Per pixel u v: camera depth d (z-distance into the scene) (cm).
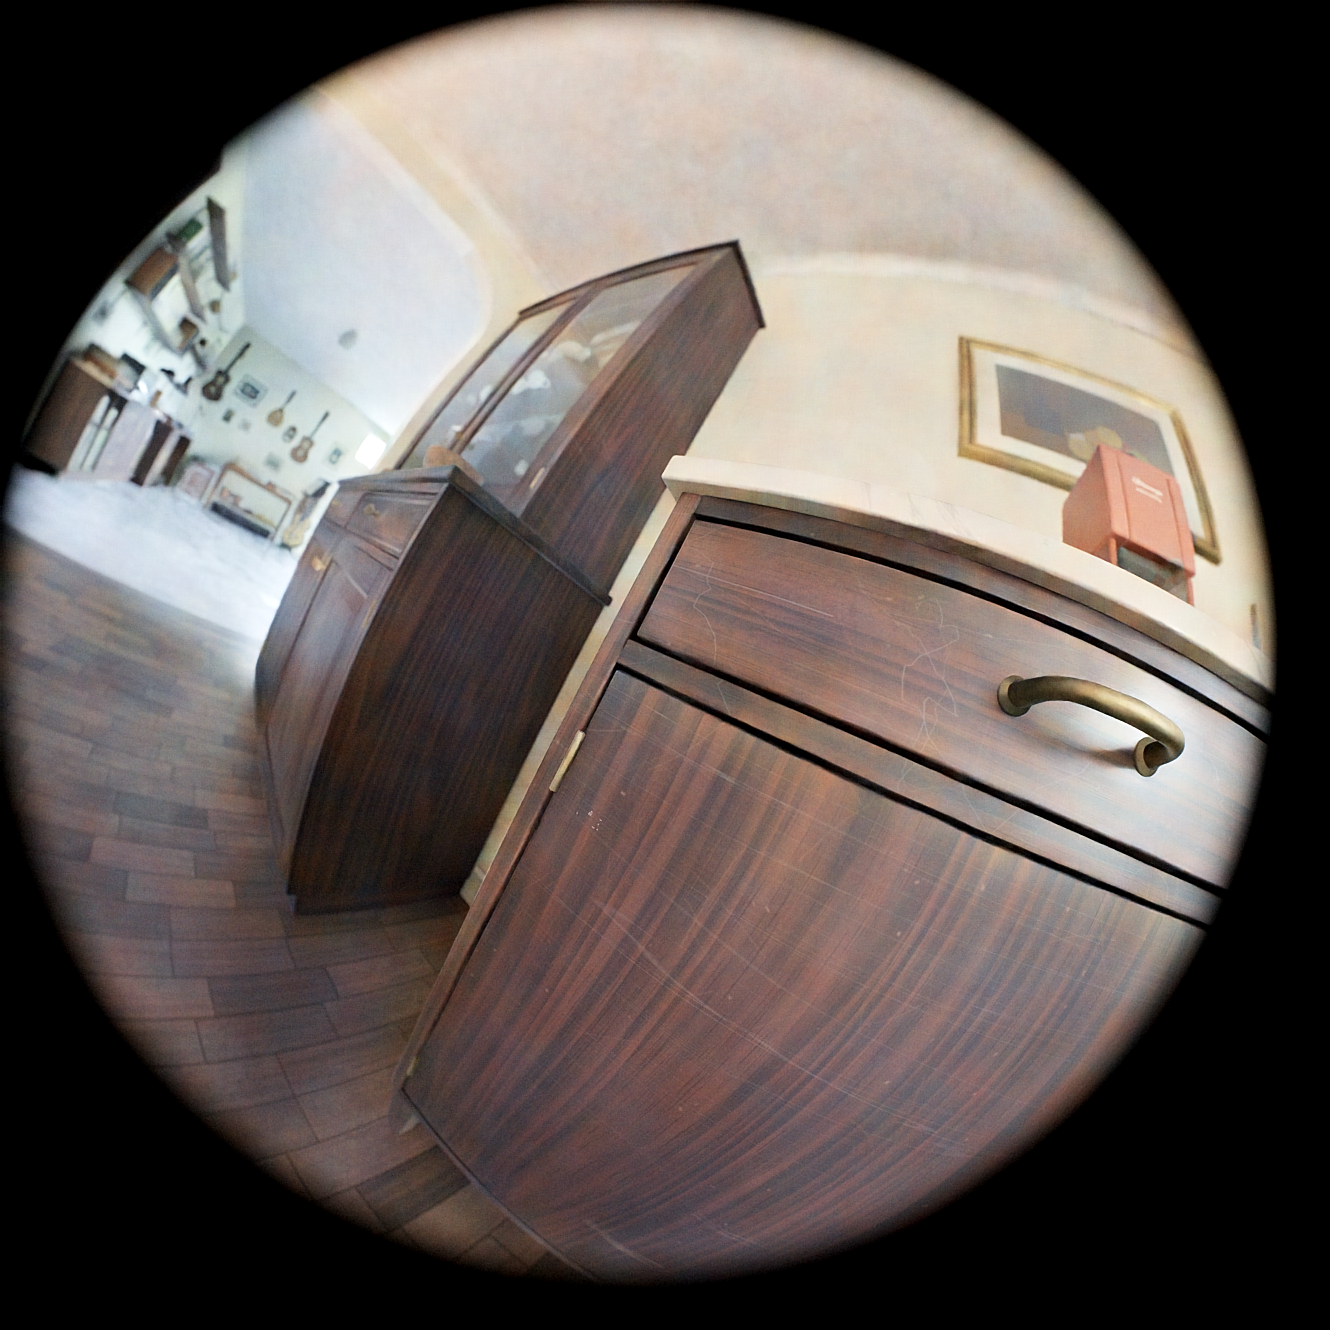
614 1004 16.2
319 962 37.1
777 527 21.7
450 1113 16.0
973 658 14.2
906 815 13.7
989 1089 5.2
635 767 21.0
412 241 130.6
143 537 106.7
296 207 87.6
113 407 74.4
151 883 22.8
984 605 14.5
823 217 76.0
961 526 14.9
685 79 36.7
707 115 50.1
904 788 14.2
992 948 9.1
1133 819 7.0
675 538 25.0
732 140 58.0
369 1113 18.2
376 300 191.1
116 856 19.6
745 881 16.2
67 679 26.9
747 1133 9.6
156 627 72.5
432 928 61.8
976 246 51.9
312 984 32.4
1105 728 9.3
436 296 180.3
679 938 16.4
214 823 44.1
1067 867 8.5
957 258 61.0
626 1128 12.0
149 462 155.6
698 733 20.0
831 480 19.4
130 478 143.1
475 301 179.9
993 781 12.1
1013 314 54.3
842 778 15.8
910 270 75.7
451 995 21.4
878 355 74.4
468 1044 18.5
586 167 83.6
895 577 17.4
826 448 73.7
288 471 389.9
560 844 21.5
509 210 112.7
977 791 12.3
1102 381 35.9
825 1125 8.3
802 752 19.0
